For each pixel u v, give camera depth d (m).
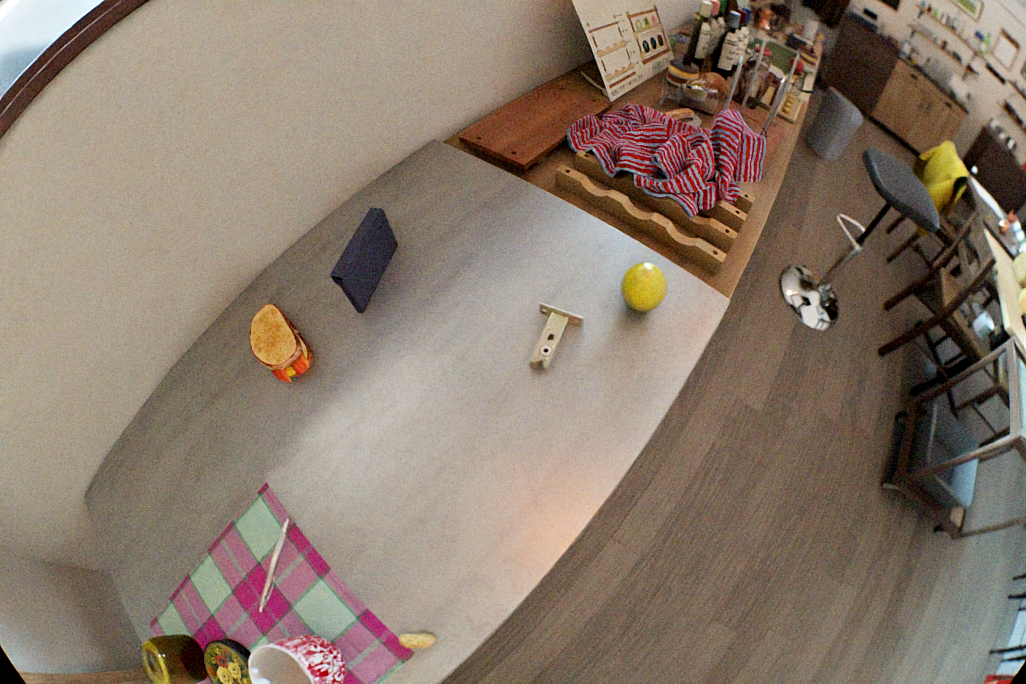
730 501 1.071
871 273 1.520
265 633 0.293
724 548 0.994
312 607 0.319
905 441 0.954
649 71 0.848
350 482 0.400
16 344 0.192
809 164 1.982
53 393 0.269
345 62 0.467
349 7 0.403
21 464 0.206
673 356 0.467
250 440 0.422
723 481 1.108
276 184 0.506
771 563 0.940
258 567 0.337
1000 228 0.776
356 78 0.502
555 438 0.423
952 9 0.957
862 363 1.272
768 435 1.170
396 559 0.357
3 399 0.173
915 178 0.780
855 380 1.237
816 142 2.023
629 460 0.406
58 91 0.139
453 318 0.506
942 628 0.538
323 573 0.342
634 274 0.449
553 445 0.419
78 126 0.189
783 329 1.380
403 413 0.443
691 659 0.811
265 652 0.235
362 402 0.450
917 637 0.580
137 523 0.340
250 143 0.427
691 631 0.864
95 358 0.336
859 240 1.083
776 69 1.078
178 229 0.397
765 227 1.669
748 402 1.239
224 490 0.385
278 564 0.342
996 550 0.596
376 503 0.388
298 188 0.546
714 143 0.597
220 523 0.362
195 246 0.436
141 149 0.287
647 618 0.906
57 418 0.281
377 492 0.395
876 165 0.818
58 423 0.284
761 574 0.927
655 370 0.459
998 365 0.742
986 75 1.073
